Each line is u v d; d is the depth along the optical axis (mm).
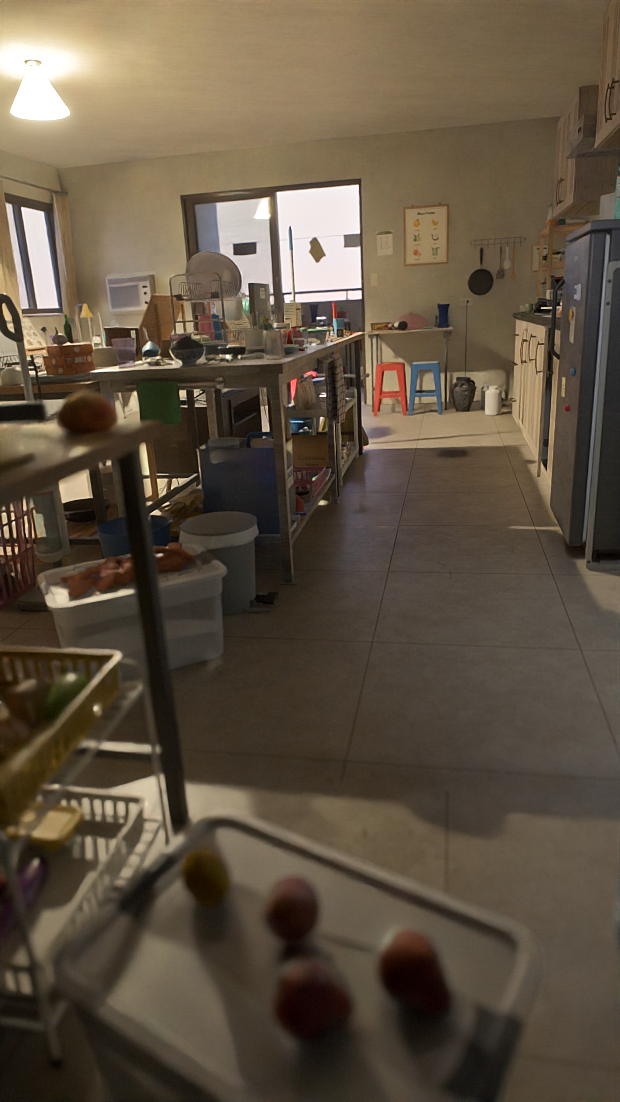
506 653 2022
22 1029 1016
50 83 4533
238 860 954
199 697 1882
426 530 3149
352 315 8709
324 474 3373
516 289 6634
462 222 6530
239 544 2295
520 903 1183
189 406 3632
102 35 3816
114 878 1175
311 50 4228
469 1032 712
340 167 6569
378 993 762
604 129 3412
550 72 4887
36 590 2586
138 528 1209
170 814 1413
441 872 1258
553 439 3284
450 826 1368
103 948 829
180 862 955
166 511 3008
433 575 2628
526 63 4672
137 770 1592
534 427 4010
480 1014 727
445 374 6467
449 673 1931
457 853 1300
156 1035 716
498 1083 655
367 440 4924
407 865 1279
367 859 1298
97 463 984
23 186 6495
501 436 5183
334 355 3252
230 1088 663
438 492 3763
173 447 3886
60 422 1105
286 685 1918
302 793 1486
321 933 842
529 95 5426
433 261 6682
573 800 1418
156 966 804
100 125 5592
